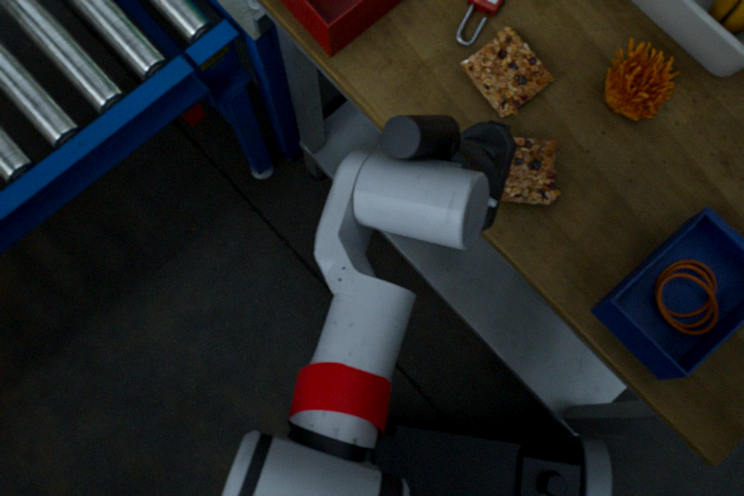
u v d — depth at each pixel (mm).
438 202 624
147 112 1292
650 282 960
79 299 1761
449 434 1514
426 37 1033
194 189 1818
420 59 1026
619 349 946
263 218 1804
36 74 1875
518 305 1562
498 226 978
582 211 983
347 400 601
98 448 1692
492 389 1723
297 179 1825
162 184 1820
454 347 1742
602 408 1314
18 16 1236
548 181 971
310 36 1032
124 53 1230
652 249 973
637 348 918
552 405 1520
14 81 1207
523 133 1005
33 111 1200
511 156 816
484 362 1735
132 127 1293
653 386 937
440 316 1757
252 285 1770
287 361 1733
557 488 1439
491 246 1002
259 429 1701
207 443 1695
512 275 1575
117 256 1782
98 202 1809
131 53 1223
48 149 1836
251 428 1702
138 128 1294
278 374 1727
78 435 1698
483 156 744
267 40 1264
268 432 1700
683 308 953
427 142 639
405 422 1525
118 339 1742
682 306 953
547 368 1535
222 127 1851
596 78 1021
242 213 1806
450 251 1585
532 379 1530
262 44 1262
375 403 611
